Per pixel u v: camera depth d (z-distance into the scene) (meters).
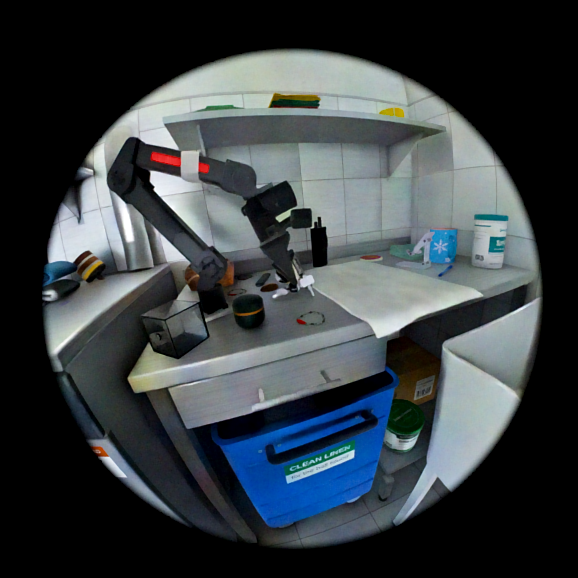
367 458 0.609
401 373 0.905
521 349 0.501
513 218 0.620
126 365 0.379
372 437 0.571
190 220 0.823
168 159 0.403
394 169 0.942
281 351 0.384
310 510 0.640
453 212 0.857
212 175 0.428
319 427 0.484
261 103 0.755
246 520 0.760
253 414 1.067
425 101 0.796
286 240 0.406
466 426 0.336
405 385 0.924
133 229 0.684
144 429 0.379
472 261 0.689
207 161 0.418
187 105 0.688
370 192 0.991
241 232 0.891
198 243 0.470
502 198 0.640
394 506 0.743
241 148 0.792
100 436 0.253
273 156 0.832
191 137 0.630
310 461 0.523
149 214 0.430
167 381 0.342
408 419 0.785
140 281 0.540
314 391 0.384
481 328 0.407
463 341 0.397
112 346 0.347
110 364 0.329
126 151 0.368
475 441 0.316
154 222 0.438
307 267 0.916
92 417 0.248
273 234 0.396
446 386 0.372
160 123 0.683
